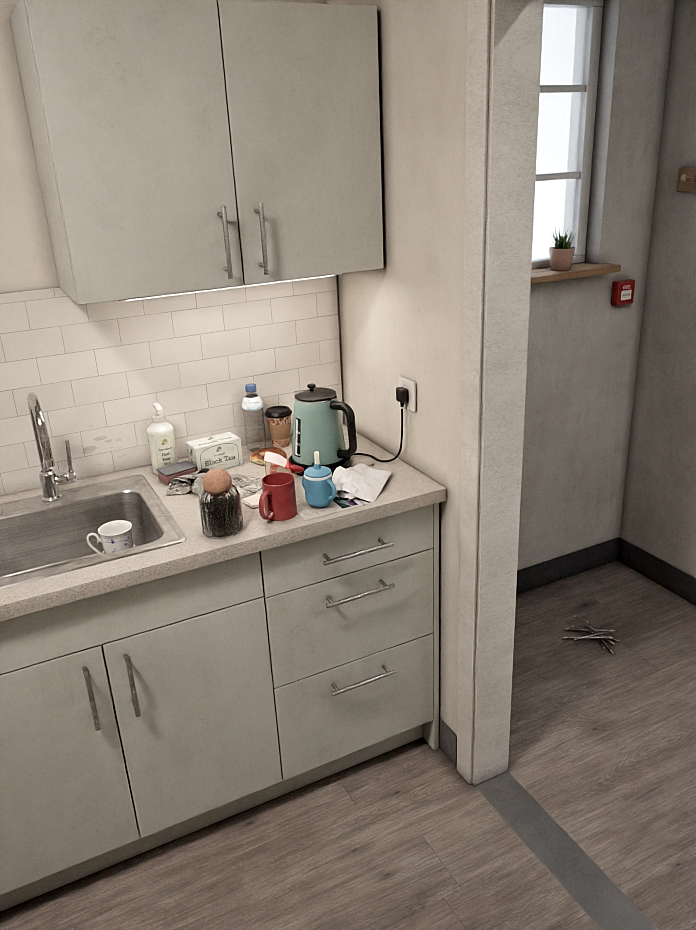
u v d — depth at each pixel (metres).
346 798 2.246
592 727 2.472
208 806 2.064
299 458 2.154
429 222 1.862
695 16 2.554
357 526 1.987
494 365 1.791
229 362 2.295
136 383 2.189
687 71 2.622
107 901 1.968
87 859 1.941
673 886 1.939
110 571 1.707
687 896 1.912
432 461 2.090
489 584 2.020
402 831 2.129
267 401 2.394
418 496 2.008
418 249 1.931
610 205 2.770
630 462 3.241
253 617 1.931
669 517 3.112
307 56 1.806
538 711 2.551
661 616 3.022
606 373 3.035
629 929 1.839
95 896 1.983
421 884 1.975
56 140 1.627
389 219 2.026
